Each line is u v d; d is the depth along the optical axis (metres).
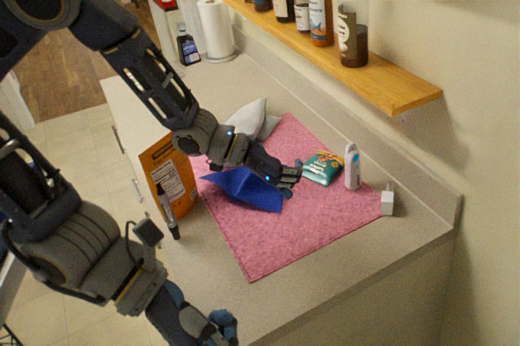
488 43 0.792
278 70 1.698
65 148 3.096
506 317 1.015
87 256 0.448
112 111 1.615
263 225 1.084
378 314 1.051
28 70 4.274
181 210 1.115
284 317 0.875
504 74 0.784
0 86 3.114
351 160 1.103
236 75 1.808
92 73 4.132
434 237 1.025
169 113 0.775
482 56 0.815
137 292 0.453
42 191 0.436
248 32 1.914
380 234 1.043
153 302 0.465
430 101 0.991
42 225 0.422
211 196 1.185
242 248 1.026
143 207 2.537
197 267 0.992
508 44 0.755
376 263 0.973
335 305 0.929
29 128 3.332
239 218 1.109
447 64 0.903
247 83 1.742
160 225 1.110
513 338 1.019
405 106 0.901
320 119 1.487
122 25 0.667
